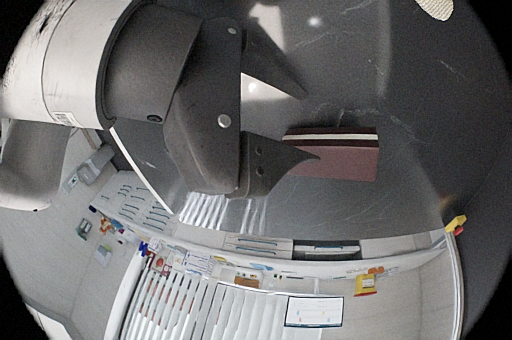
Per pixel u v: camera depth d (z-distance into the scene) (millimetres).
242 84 192
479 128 95
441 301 368
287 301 1002
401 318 616
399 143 192
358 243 965
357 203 304
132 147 323
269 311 1108
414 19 71
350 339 677
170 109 57
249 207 384
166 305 1173
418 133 169
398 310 697
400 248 785
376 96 161
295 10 118
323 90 176
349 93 170
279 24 133
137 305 1112
